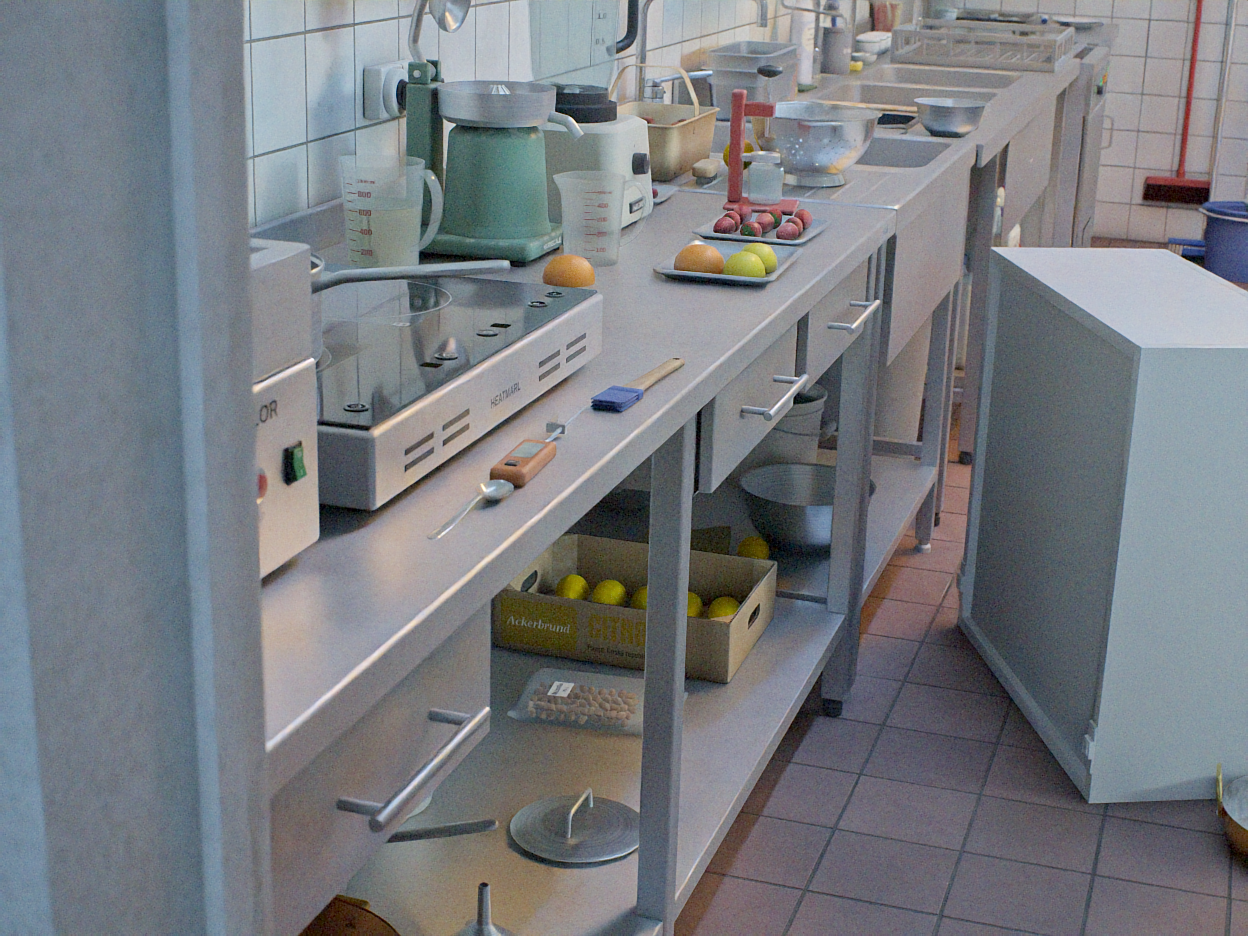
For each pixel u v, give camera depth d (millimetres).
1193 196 7701
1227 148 7606
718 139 4048
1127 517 2905
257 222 2503
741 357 2216
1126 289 3217
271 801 1245
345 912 2082
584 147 2786
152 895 920
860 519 3290
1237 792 3008
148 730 898
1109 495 3003
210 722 937
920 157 3922
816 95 4820
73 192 787
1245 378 2857
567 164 2800
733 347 2189
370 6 2740
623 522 3695
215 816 953
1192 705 3020
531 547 1598
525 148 2568
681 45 4238
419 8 2589
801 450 3873
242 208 923
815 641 3155
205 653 926
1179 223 7749
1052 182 6097
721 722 2847
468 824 2325
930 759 3193
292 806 1277
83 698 841
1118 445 2964
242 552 966
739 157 3027
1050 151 5552
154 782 909
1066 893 2782
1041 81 5311
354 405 1605
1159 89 7626
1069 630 3188
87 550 830
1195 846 2926
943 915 2715
